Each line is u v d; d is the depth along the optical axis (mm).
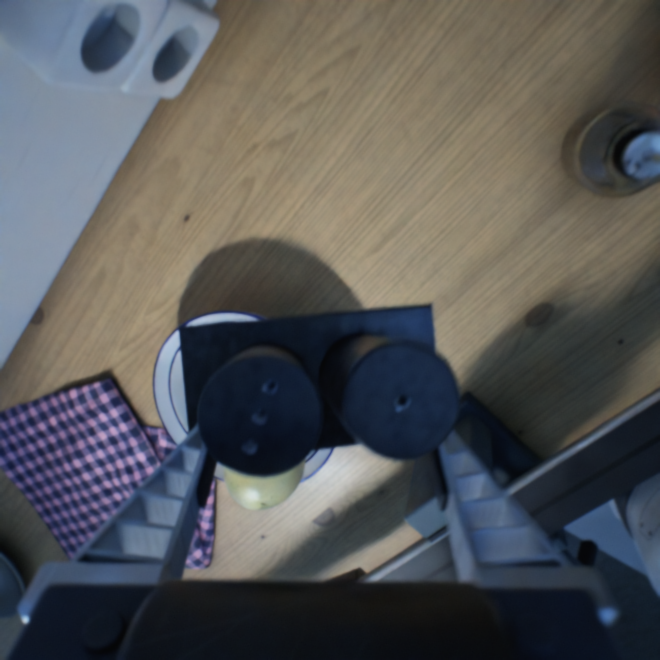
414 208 412
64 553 678
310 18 381
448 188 400
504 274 413
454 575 396
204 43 343
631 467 327
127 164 459
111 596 83
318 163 417
